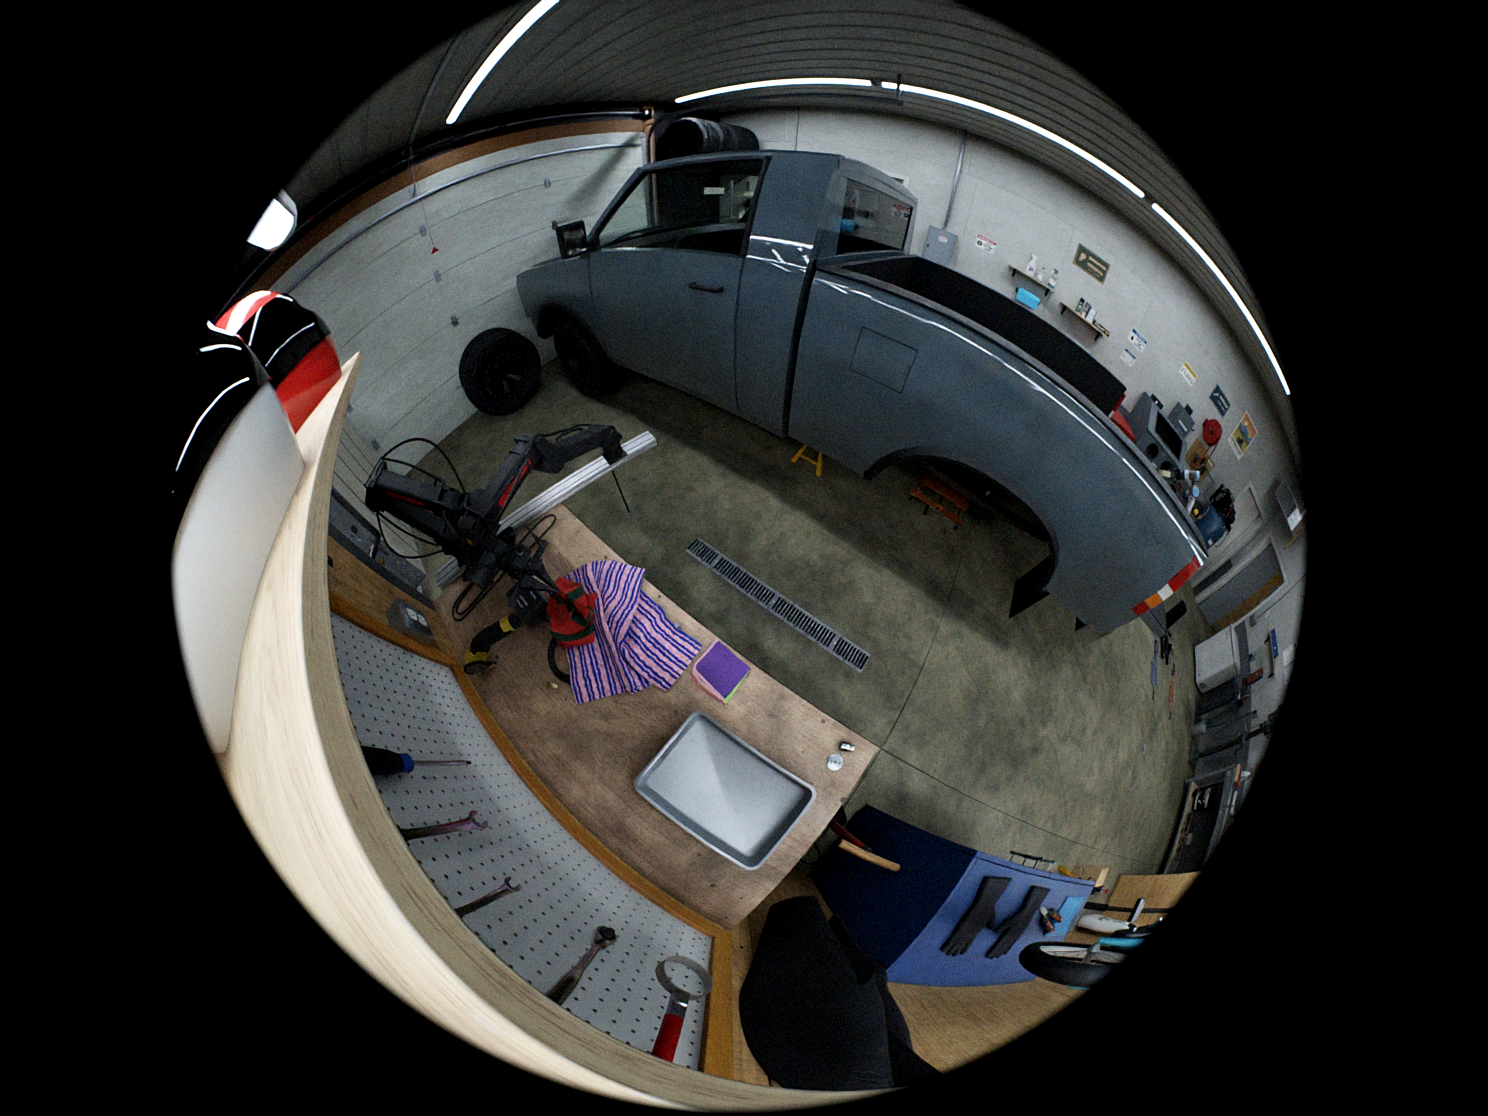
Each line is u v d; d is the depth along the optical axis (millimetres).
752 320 1210
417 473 2284
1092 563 810
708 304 1258
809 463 2303
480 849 208
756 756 596
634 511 2046
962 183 1607
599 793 539
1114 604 780
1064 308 1856
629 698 666
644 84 968
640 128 1727
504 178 1272
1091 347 1867
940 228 2245
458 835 208
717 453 2332
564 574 825
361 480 1304
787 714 659
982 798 1085
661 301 1387
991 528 2048
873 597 1764
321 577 57
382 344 1398
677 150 2167
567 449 739
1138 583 639
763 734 635
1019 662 1498
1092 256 1127
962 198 1765
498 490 530
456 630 707
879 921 437
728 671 703
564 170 1646
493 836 252
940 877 437
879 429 1218
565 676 677
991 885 330
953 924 290
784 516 2048
